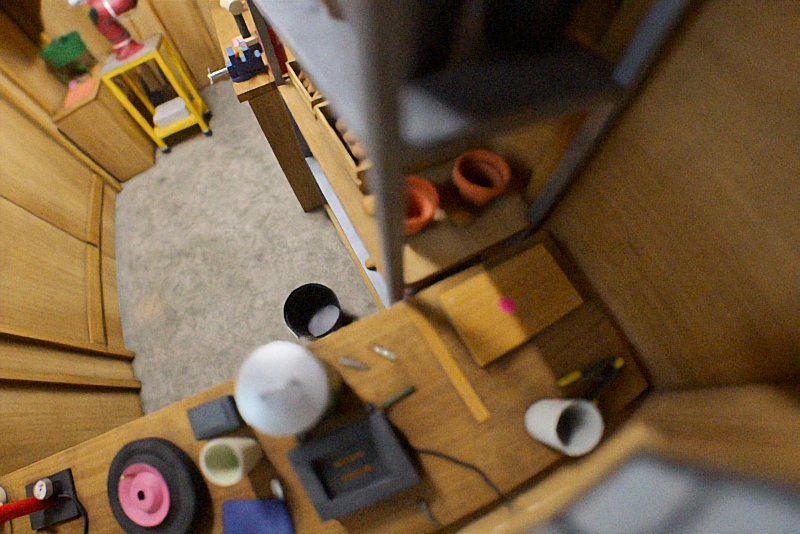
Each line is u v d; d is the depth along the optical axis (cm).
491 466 50.1
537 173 62.9
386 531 45.3
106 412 106.8
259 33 72.8
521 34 31.1
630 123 39.9
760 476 8.3
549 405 47.8
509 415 54.0
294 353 45.4
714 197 32.5
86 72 151.8
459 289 62.5
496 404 55.0
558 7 26.3
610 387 55.1
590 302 62.8
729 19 20.2
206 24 192.8
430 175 74.4
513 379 56.9
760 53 19.5
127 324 150.5
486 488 48.4
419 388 56.7
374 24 14.3
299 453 46.4
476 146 86.0
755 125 23.5
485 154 65.0
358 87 20.1
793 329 26.7
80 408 94.1
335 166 76.0
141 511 40.9
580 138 44.0
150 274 163.8
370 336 60.9
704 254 37.4
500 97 29.2
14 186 97.1
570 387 55.6
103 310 136.7
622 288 58.4
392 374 57.8
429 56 27.9
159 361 142.4
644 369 59.7
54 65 126.6
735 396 35.2
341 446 47.1
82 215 144.2
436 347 59.3
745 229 29.7
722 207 31.9
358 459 48.3
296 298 139.7
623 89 31.9
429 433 53.1
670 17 21.9
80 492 44.1
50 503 40.7
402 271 54.0
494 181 67.6
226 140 208.4
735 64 22.2
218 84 243.7
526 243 68.9
